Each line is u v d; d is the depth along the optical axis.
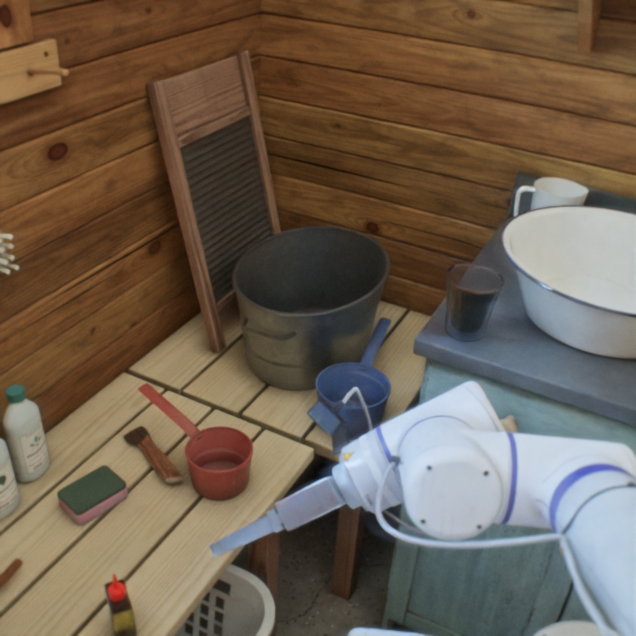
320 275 1.723
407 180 1.629
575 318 1.074
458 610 1.424
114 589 0.974
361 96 1.584
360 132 1.627
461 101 1.487
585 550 0.605
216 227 1.552
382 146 1.618
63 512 1.200
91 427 1.376
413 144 1.581
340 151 1.682
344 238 1.678
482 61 1.429
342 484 0.919
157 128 1.371
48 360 1.325
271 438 1.377
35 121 1.133
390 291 1.792
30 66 1.066
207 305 1.534
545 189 1.437
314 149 1.702
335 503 0.890
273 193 1.705
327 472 2.022
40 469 1.254
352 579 1.641
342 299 1.737
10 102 1.078
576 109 1.388
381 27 1.490
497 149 1.500
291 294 1.719
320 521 1.874
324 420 0.945
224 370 1.544
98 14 1.180
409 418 0.912
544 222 1.283
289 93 1.663
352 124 1.626
